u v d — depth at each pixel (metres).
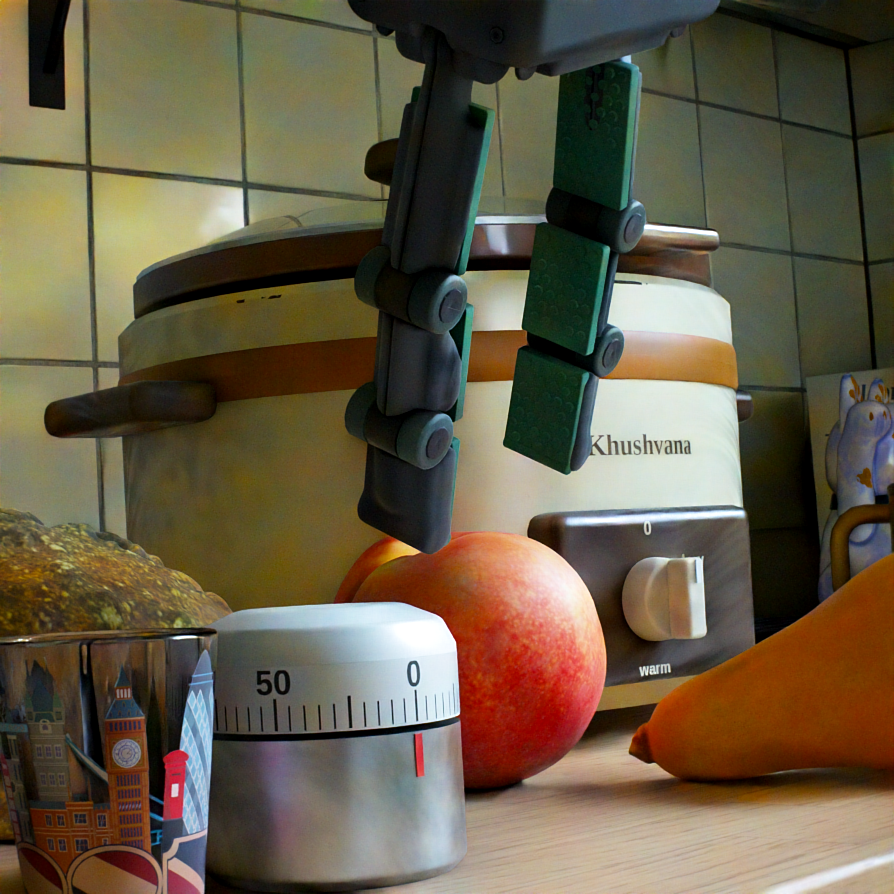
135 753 0.341
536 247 0.536
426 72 0.448
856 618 0.513
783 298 1.461
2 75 0.982
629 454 0.669
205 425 0.678
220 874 0.405
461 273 0.468
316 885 0.394
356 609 0.409
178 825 0.347
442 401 0.486
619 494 0.665
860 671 0.506
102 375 1.015
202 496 0.679
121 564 0.528
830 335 1.503
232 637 0.404
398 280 0.467
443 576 0.532
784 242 1.468
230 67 1.093
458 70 0.443
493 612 0.524
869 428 1.200
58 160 1.004
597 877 0.395
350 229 0.663
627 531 0.657
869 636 0.507
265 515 0.662
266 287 0.683
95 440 1.009
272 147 1.111
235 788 0.400
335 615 0.405
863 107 1.547
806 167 1.500
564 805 0.512
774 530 1.438
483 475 0.648
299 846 0.394
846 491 1.212
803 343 1.475
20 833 0.348
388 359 0.479
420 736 0.403
